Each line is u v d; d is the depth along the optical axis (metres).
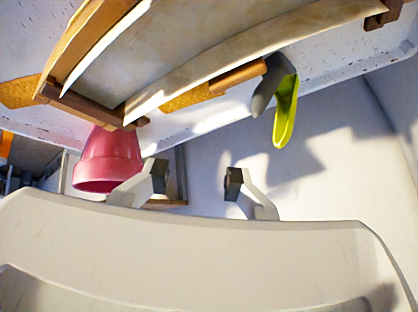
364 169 0.504
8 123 0.246
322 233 0.072
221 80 0.135
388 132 0.479
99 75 0.145
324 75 0.271
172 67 0.154
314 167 0.598
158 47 0.131
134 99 0.177
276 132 0.173
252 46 0.120
